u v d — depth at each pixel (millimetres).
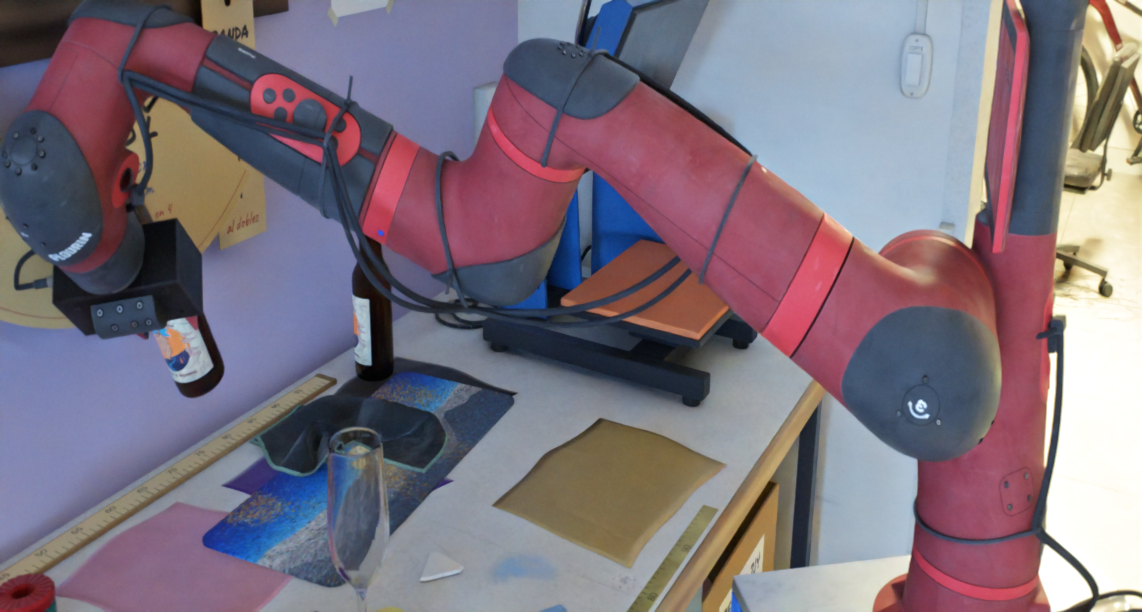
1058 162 1062
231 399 1605
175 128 1354
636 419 1621
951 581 1163
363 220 1068
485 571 1287
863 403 961
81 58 1002
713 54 2002
